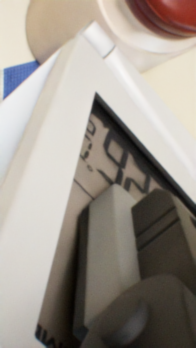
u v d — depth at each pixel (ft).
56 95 0.318
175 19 0.526
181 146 0.434
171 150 0.431
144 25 0.566
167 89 0.917
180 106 0.928
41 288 0.215
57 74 0.353
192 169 0.437
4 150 0.425
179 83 0.923
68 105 0.323
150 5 0.524
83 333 0.188
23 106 0.419
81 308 0.199
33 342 0.195
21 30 0.833
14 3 0.825
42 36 0.770
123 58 0.423
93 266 0.221
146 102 0.422
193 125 0.939
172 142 0.429
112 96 0.388
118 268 0.203
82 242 0.252
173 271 0.201
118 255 0.213
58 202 0.258
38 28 0.775
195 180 0.440
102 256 0.223
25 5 0.831
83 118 0.330
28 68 0.839
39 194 0.249
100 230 0.248
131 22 0.591
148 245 0.233
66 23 0.682
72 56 0.369
